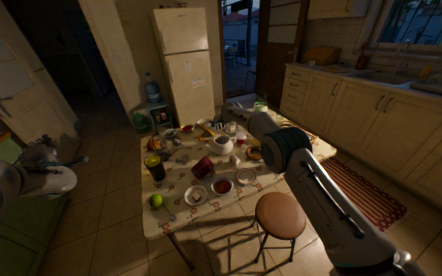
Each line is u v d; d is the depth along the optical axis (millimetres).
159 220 618
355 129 1637
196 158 910
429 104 1096
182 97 2198
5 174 221
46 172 339
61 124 2115
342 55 2010
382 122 1398
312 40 2329
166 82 2561
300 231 803
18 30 1989
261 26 2896
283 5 2292
